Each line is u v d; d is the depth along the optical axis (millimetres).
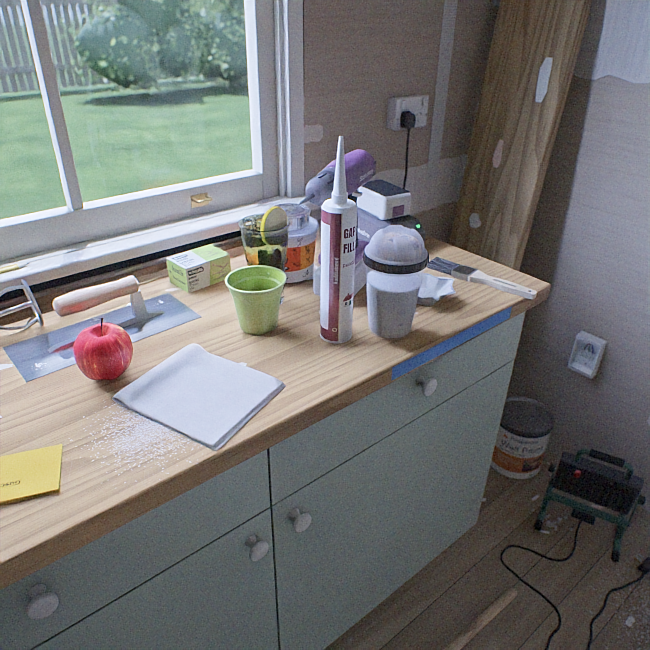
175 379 764
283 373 785
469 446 1185
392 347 846
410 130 1334
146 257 1192
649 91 1235
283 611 963
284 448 776
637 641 1255
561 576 1399
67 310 804
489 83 1438
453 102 1468
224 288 1010
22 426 683
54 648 650
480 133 1490
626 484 1359
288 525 862
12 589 577
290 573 925
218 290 1003
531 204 1429
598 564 1429
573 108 1379
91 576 641
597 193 1402
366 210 1178
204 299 973
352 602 1131
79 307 814
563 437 1729
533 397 1771
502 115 1430
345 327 844
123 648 730
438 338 870
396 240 807
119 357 737
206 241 1272
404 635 1267
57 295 981
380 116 1323
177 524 699
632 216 1353
